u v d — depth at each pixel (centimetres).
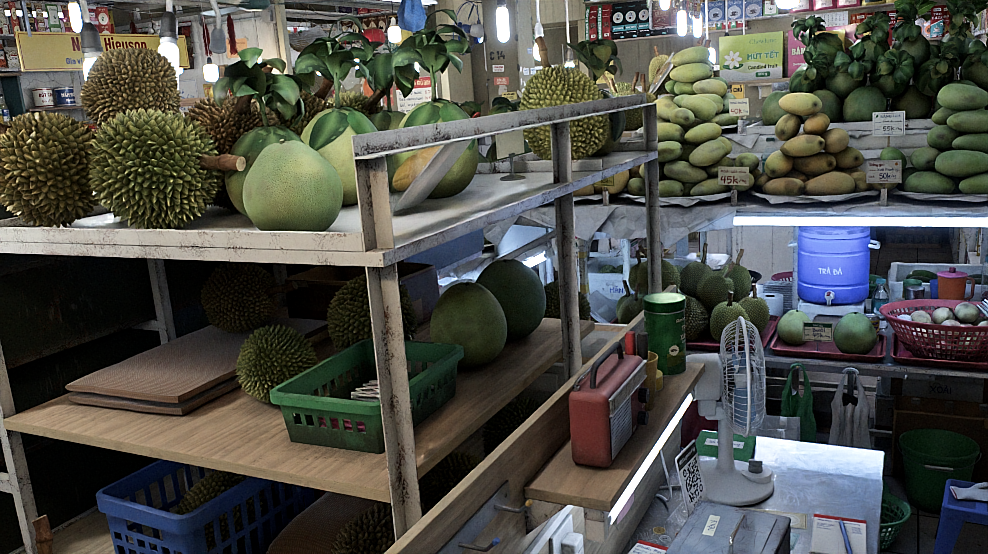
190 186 131.9
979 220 278.0
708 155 320.5
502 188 162.7
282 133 135.9
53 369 176.3
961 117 283.9
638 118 411.8
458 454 171.5
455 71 963.5
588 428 123.8
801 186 303.5
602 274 410.4
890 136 332.0
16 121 141.7
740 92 809.7
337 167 146.6
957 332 290.7
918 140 327.9
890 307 313.4
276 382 145.6
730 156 358.4
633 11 820.7
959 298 316.8
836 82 344.7
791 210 297.3
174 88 149.6
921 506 314.9
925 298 346.6
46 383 175.0
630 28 824.5
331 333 167.0
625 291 396.6
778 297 356.9
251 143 133.2
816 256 326.4
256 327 186.4
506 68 657.0
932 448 327.3
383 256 106.5
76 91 778.1
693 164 322.0
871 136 335.1
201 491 163.1
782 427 302.7
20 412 157.4
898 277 383.9
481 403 144.4
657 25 801.4
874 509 176.1
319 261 111.3
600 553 155.0
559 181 165.8
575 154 193.2
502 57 656.4
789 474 193.9
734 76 411.3
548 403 131.5
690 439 335.2
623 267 394.2
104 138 130.6
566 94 190.0
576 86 189.9
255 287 176.5
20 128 140.6
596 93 191.8
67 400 162.1
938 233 743.4
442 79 953.3
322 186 117.4
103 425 147.6
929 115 366.6
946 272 319.3
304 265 230.8
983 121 282.2
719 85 373.8
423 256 218.4
